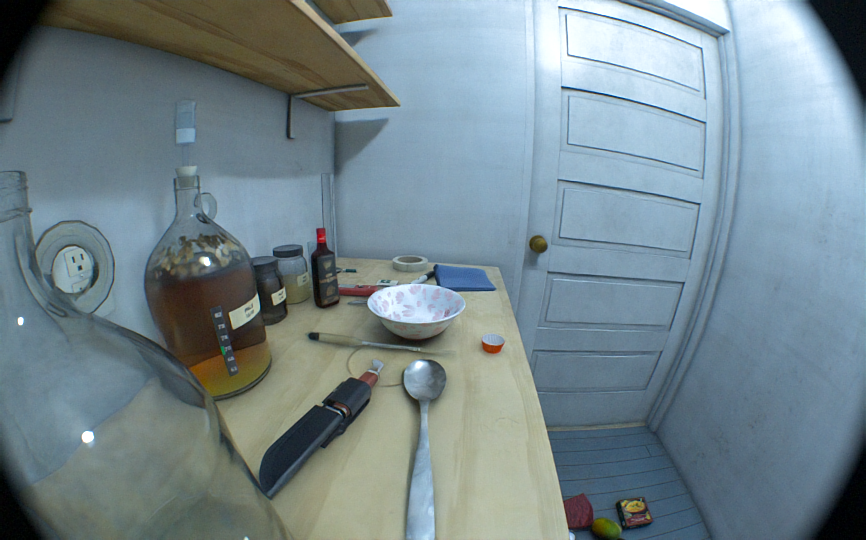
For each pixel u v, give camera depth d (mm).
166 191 348
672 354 1104
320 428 277
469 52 790
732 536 425
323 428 278
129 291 295
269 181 628
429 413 345
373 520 203
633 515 732
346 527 193
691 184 868
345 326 555
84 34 122
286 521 187
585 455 1113
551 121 900
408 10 758
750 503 429
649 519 692
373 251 1052
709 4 515
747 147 662
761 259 650
